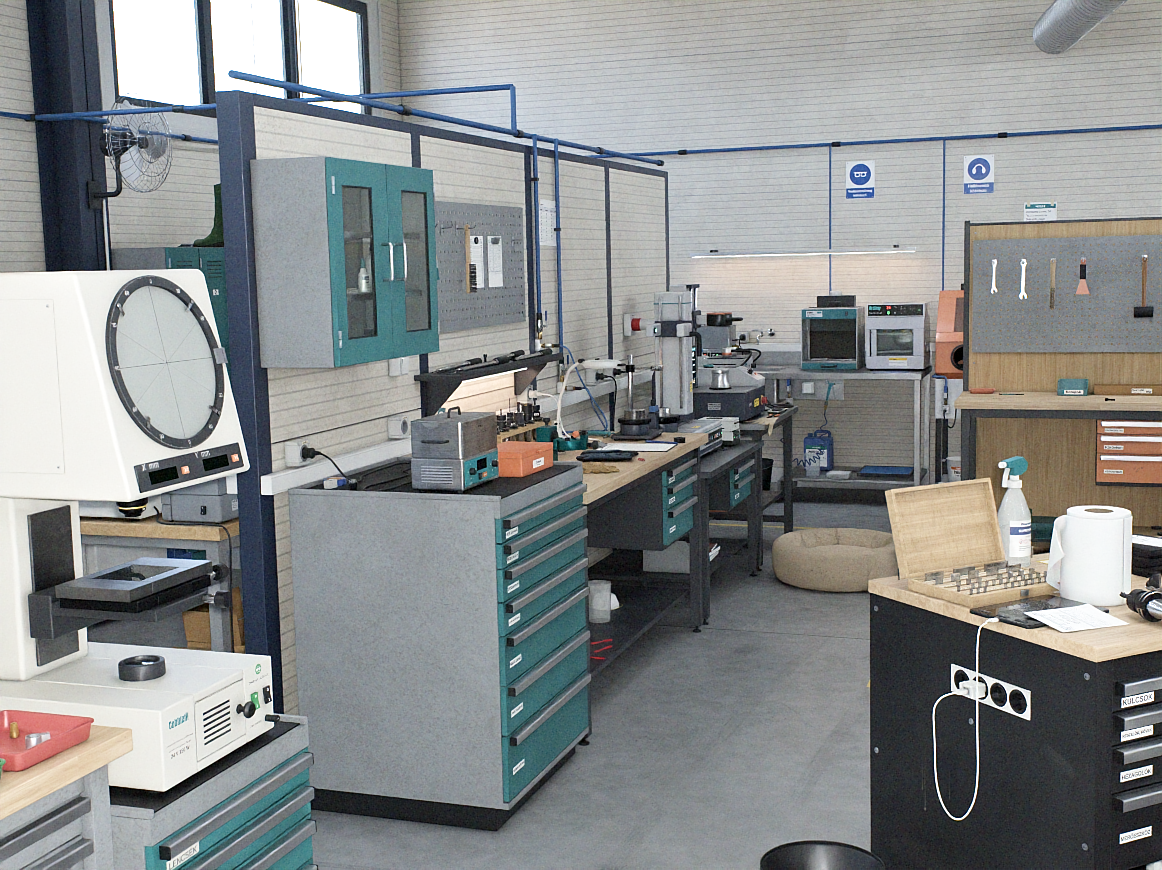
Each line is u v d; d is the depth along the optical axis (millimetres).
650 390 8186
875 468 9816
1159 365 7607
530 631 4250
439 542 4143
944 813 3225
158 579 2762
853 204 9982
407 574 4191
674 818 4272
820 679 5635
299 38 9500
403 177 4570
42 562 2864
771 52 10048
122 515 4543
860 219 9979
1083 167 9457
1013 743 3011
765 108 10109
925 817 3285
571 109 10591
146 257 7357
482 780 4188
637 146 10454
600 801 4419
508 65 10715
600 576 6698
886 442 10103
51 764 2323
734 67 10148
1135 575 3388
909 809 3335
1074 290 7686
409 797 4278
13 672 2836
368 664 4272
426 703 4221
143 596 2717
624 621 5819
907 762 3328
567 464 4741
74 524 2962
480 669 4147
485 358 5772
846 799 4392
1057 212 9543
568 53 10546
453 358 5604
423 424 4184
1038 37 9240
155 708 2635
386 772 4295
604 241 7350
